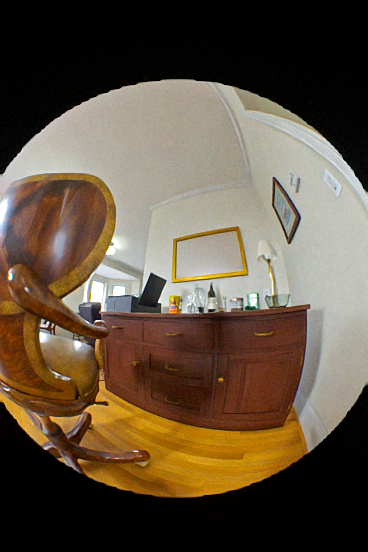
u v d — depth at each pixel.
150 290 1.150
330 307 0.353
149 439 0.397
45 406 0.095
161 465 0.189
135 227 2.672
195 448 0.330
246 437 0.341
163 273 1.687
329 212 0.233
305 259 0.615
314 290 0.532
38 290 0.127
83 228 0.216
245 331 0.601
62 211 0.170
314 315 0.525
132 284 5.719
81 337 2.970
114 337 0.972
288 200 0.568
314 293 0.533
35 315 0.131
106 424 0.444
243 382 0.539
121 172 1.301
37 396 0.094
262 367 0.519
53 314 0.155
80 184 0.183
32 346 0.127
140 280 5.621
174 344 0.749
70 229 0.193
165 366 0.709
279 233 1.041
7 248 0.087
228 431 0.445
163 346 0.774
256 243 1.257
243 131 0.542
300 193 0.409
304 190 0.353
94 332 0.269
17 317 0.110
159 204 2.006
